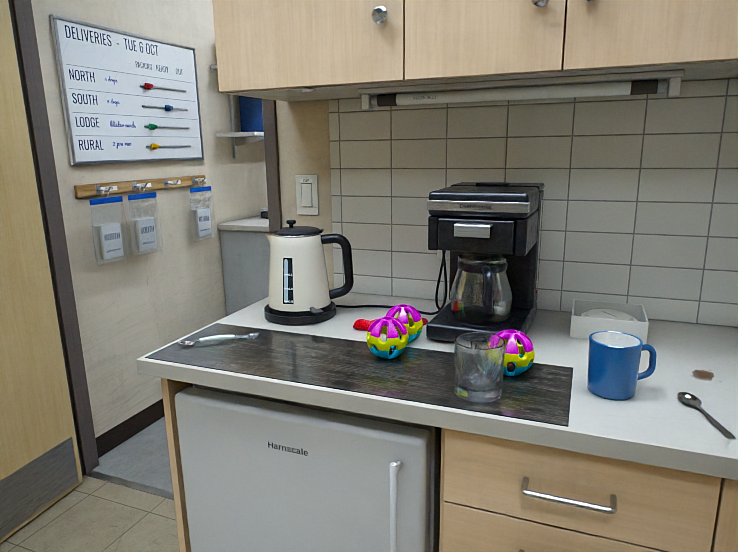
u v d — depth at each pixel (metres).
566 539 0.873
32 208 1.953
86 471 2.307
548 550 0.890
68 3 2.139
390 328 1.052
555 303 1.380
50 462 2.085
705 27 0.893
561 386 0.951
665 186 1.231
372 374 1.014
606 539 0.849
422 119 1.402
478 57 1.033
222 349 1.153
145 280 2.623
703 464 0.746
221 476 1.144
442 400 0.906
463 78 1.071
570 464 0.843
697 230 1.226
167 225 2.734
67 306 2.177
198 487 1.177
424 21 1.055
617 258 1.302
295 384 0.981
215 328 1.289
